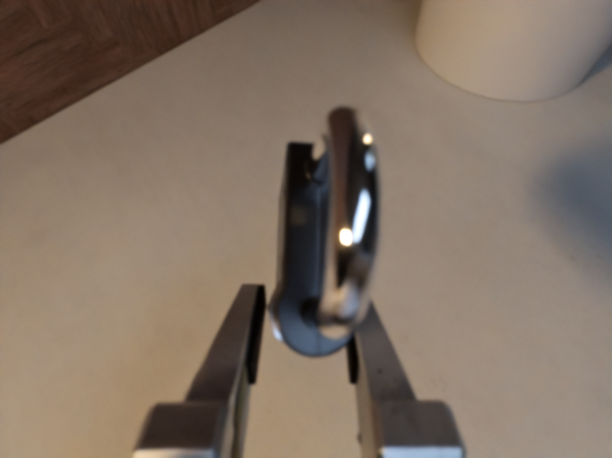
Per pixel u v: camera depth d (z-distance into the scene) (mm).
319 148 74
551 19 423
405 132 497
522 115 514
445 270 394
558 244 411
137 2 508
